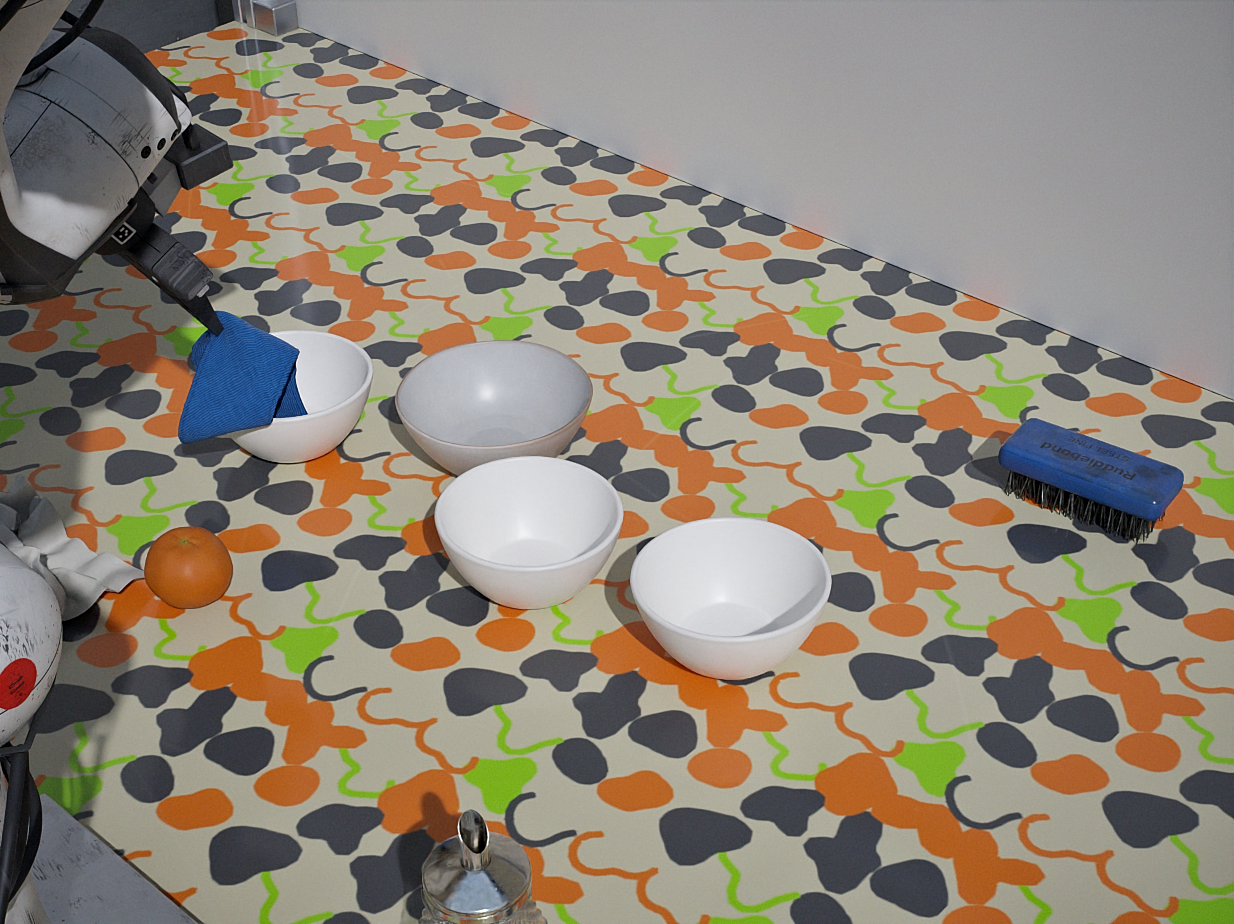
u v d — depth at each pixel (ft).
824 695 4.274
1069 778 4.052
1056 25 5.099
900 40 5.482
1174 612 4.499
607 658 4.386
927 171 5.628
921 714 4.219
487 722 4.215
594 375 5.388
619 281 5.829
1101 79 5.077
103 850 3.836
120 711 4.261
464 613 4.526
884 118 5.652
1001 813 3.970
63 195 3.740
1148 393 5.276
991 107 5.365
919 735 4.164
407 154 6.573
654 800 4.011
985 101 5.370
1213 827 3.932
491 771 4.088
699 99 6.152
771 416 5.205
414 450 5.091
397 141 6.658
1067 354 5.449
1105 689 4.281
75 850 3.837
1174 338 5.285
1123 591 4.566
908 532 4.767
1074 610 4.509
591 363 5.441
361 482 4.973
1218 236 5.043
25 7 3.186
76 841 3.858
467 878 3.289
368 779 4.074
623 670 4.352
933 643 4.417
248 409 4.770
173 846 3.922
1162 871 3.835
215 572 4.484
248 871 3.863
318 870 3.862
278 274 5.889
